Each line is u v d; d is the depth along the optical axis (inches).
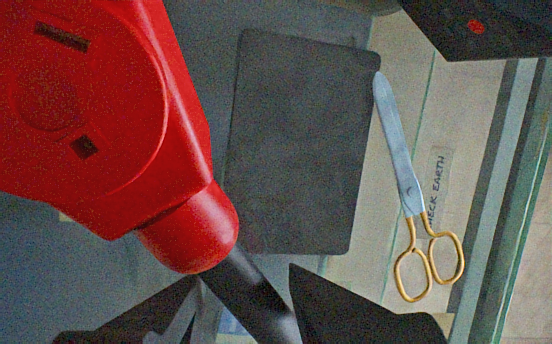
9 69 3.78
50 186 4.30
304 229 21.65
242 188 20.35
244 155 20.09
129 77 3.95
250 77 19.50
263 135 20.17
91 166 4.27
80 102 3.99
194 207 5.03
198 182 4.78
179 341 5.15
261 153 20.30
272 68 19.71
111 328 4.67
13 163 4.15
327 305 5.13
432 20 12.92
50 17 3.62
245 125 19.84
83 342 3.87
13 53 3.73
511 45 11.42
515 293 68.66
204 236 5.15
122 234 4.96
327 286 5.72
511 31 11.02
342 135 21.30
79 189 4.36
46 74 3.90
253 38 19.23
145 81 3.99
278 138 20.40
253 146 20.13
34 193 4.31
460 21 12.07
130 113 4.10
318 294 5.46
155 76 3.98
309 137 20.83
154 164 4.61
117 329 4.64
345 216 22.17
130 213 4.83
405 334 3.97
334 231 22.15
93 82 3.93
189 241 5.10
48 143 4.11
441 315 16.50
